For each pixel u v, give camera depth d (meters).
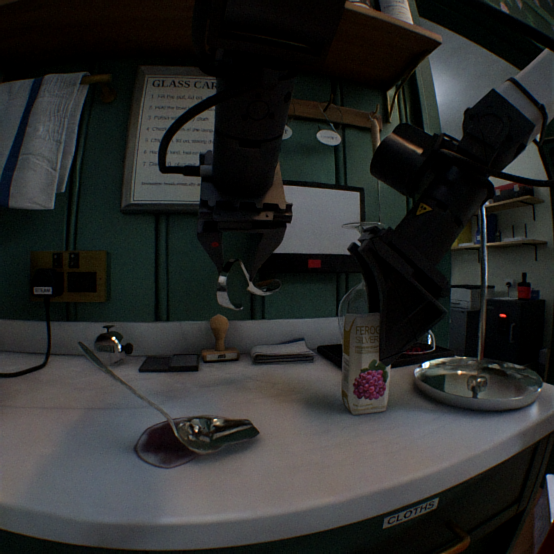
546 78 0.201
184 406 0.301
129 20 0.378
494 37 0.867
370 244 0.250
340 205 0.556
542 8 0.947
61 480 0.150
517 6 0.852
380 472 0.188
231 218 0.244
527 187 2.052
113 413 0.266
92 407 0.272
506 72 1.625
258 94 0.179
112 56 0.465
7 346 0.414
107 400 0.295
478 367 0.326
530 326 1.974
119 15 0.361
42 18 0.308
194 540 0.140
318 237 0.544
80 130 0.467
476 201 0.261
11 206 0.366
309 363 0.473
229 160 0.226
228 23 0.144
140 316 0.500
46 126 0.380
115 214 0.488
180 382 0.373
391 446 0.222
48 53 0.401
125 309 0.494
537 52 0.872
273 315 0.562
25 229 0.442
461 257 3.067
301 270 0.539
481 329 0.326
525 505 0.259
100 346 0.414
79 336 0.453
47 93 0.377
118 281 0.491
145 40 0.438
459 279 3.099
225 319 0.481
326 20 0.144
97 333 0.462
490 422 0.236
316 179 0.582
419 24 0.640
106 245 0.485
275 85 0.169
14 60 0.382
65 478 0.153
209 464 0.200
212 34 0.149
